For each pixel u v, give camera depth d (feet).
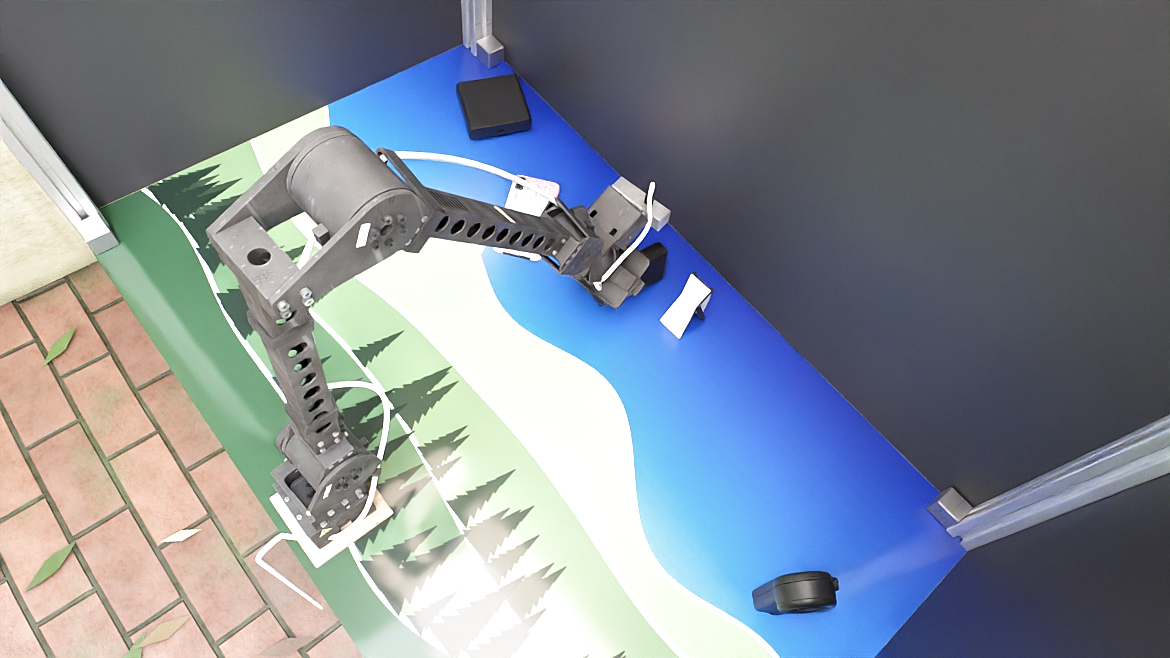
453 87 4.455
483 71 4.548
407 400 3.497
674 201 4.022
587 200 4.187
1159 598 1.847
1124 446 2.557
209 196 3.880
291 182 1.807
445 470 3.365
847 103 2.803
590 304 3.871
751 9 2.912
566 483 3.409
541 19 4.058
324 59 4.015
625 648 3.111
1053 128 2.268
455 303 3.772
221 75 3.671
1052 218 2.426
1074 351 2.630
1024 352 2.797
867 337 3.424
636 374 3.716
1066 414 2.803
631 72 3.704
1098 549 2.376
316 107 4.223
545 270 3.933
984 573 3.040
